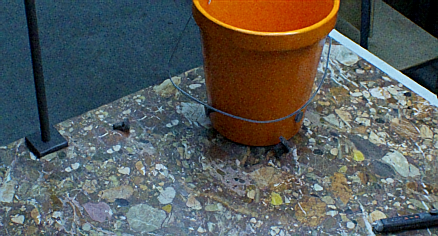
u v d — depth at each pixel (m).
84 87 3.257
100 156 1.553
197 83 1.740
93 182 1.498
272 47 1.398
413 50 2.700
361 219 1.444
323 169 1.542
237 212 1.449
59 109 3.145
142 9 3.719
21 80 3.281
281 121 1.545
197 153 1.567
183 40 3.534
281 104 1.512
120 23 3.624
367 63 1.814
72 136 1.596
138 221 1.426
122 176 1.512
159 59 3.420
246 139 1.572
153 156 1.557
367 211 1.460
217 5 1.591
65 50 3.452
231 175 1.522
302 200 1.477
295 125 1.584
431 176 1.535
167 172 1.524
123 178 1.508
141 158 1.552
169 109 1.669
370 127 1.642
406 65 2.633
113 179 1.506
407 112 1.682
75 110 3.143
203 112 1.664
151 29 3.594
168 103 1.684
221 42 1.439
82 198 1.466
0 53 3.422
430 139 1.618
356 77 1.772
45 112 1.523
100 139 1.591
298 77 1.482
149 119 1.643
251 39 1.392
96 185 1.492
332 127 1.639
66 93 3.224
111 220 1.426
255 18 1.643
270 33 1.385
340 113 1.674
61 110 3.141
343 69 1.794
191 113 1.661
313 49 1.457
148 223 1.423
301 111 1.562
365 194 1.493
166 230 1.411
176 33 3.575
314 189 1.499
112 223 1.421
